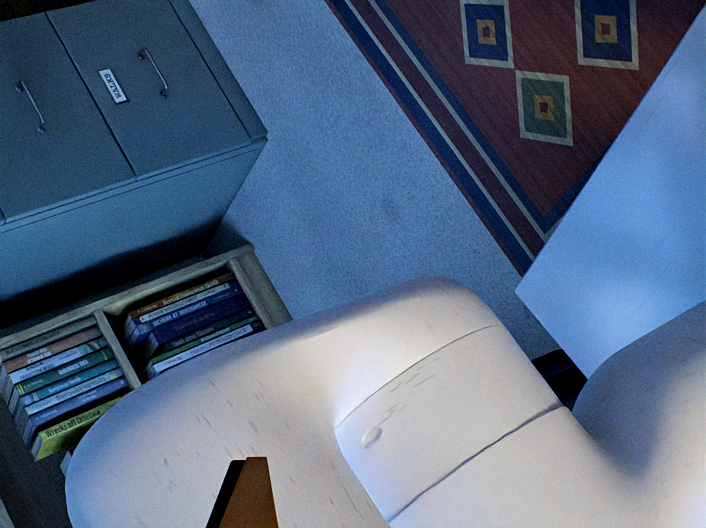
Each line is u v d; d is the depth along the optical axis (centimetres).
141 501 33.3
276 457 34.1
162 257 282.5
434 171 204.4
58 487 253.1
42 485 251.9
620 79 160.9
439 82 193.9
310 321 38.7
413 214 214.3
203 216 271.3
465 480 38.8
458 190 200.7
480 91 186.1
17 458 252.4
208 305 261.9
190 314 259.0
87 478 34.5
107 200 230.1
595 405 46.2
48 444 236.2
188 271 261.7
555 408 41.5
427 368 40.3
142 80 239.9
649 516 39.3
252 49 241.1
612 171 67.3
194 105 242.4
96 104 232.9
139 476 33.4
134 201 238.6
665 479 40.6
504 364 41.3
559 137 175.0
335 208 236.2
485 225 197.3
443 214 206.7
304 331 38.0
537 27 170.5
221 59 251.9
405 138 208.0
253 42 239.8
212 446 33.6
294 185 246.7
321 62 221.6
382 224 224.1
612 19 158.2
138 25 246.4
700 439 42.2
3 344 235.5
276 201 255.7
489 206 194.6
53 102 228.3
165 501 33.0
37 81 229.1
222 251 287.5
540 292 76.6
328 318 39.0
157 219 256.0
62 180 220.9
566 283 74.1
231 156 245.6
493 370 40.8
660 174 64.3
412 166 209.3
